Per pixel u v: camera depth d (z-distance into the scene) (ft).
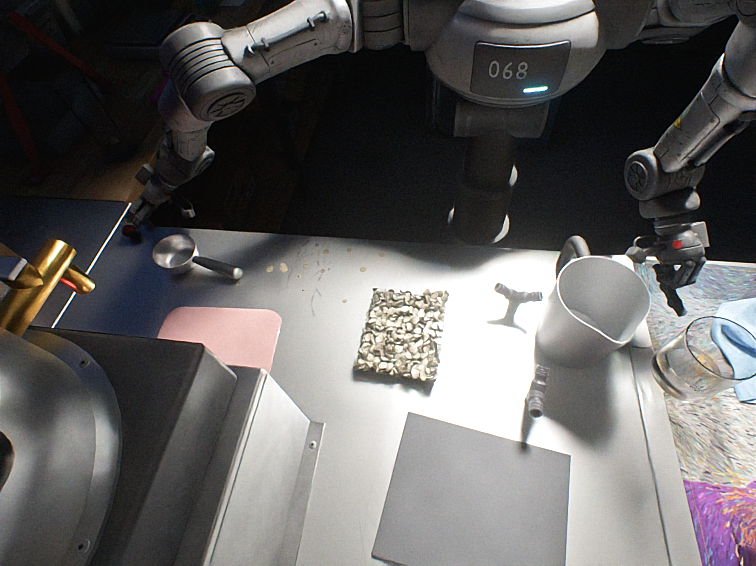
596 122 7.211
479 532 1.542
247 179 5.742
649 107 7.325
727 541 1.483
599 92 7.658
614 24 1.589
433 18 1.647
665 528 1.520
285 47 1.603
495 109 2.082
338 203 6.603
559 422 1.746
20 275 1.038
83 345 1.077
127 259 2.410
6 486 0.691
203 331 2.101
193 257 2.245
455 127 2.173
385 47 1.863
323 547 1.564
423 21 1.660
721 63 1.181
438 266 2.225
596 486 1.608
